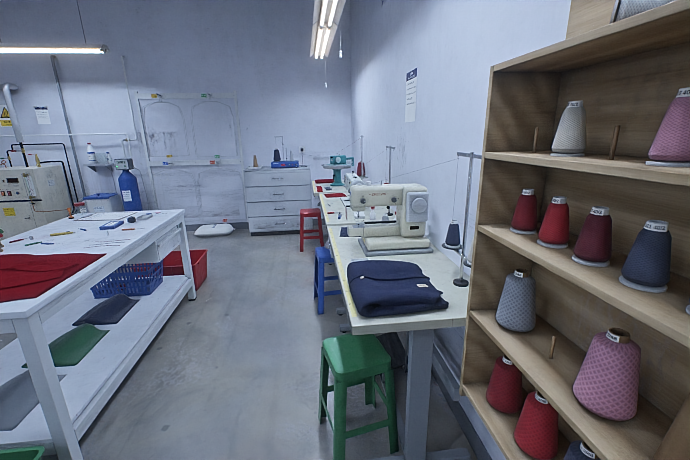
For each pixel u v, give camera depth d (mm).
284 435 1549
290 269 3431
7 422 1374
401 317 1113
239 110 4489
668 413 632
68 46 3548
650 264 534
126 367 1753
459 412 1579
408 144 2170
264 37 4283
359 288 1174
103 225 2141
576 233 828
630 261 558
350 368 1304
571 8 809
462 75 1400
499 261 979
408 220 1645
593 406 627
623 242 705
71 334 1884
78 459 1371
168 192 4681
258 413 1674
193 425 1612
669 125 491
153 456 1460
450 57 1503
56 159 4408
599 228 631
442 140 1635
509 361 950
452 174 1542
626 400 602
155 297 2422
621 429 606
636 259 549
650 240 532
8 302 1204
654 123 631
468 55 1342
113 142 4427
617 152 709
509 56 1080
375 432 1555
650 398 664
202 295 2913
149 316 2169
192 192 4717
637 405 657
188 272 2754
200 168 4639
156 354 2140
